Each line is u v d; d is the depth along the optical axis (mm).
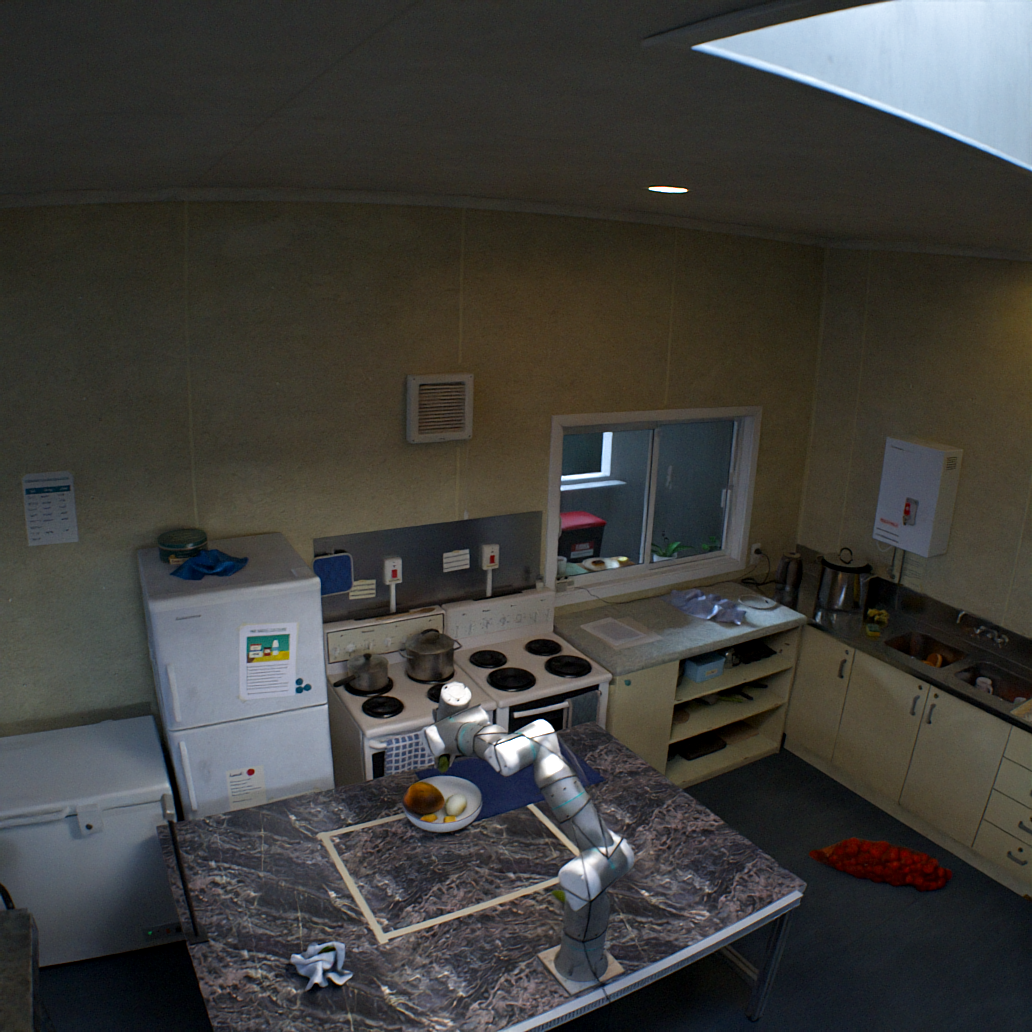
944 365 4039
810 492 5015
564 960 2131
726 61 1066
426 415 3683
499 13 949
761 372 4611
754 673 4353
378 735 3214
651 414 4264
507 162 2366
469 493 3875
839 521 4829
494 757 2179
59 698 3129
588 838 2080
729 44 1051
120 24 894
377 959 2167
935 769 3673
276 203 3080
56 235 2688
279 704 2924
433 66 1231
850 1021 2667
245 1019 1888
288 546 3237
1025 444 3664
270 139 1907
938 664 4033
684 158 2100
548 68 1231
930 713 3661
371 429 3550
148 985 2709
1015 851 3251
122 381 2968
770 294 4497
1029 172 1529
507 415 3866
